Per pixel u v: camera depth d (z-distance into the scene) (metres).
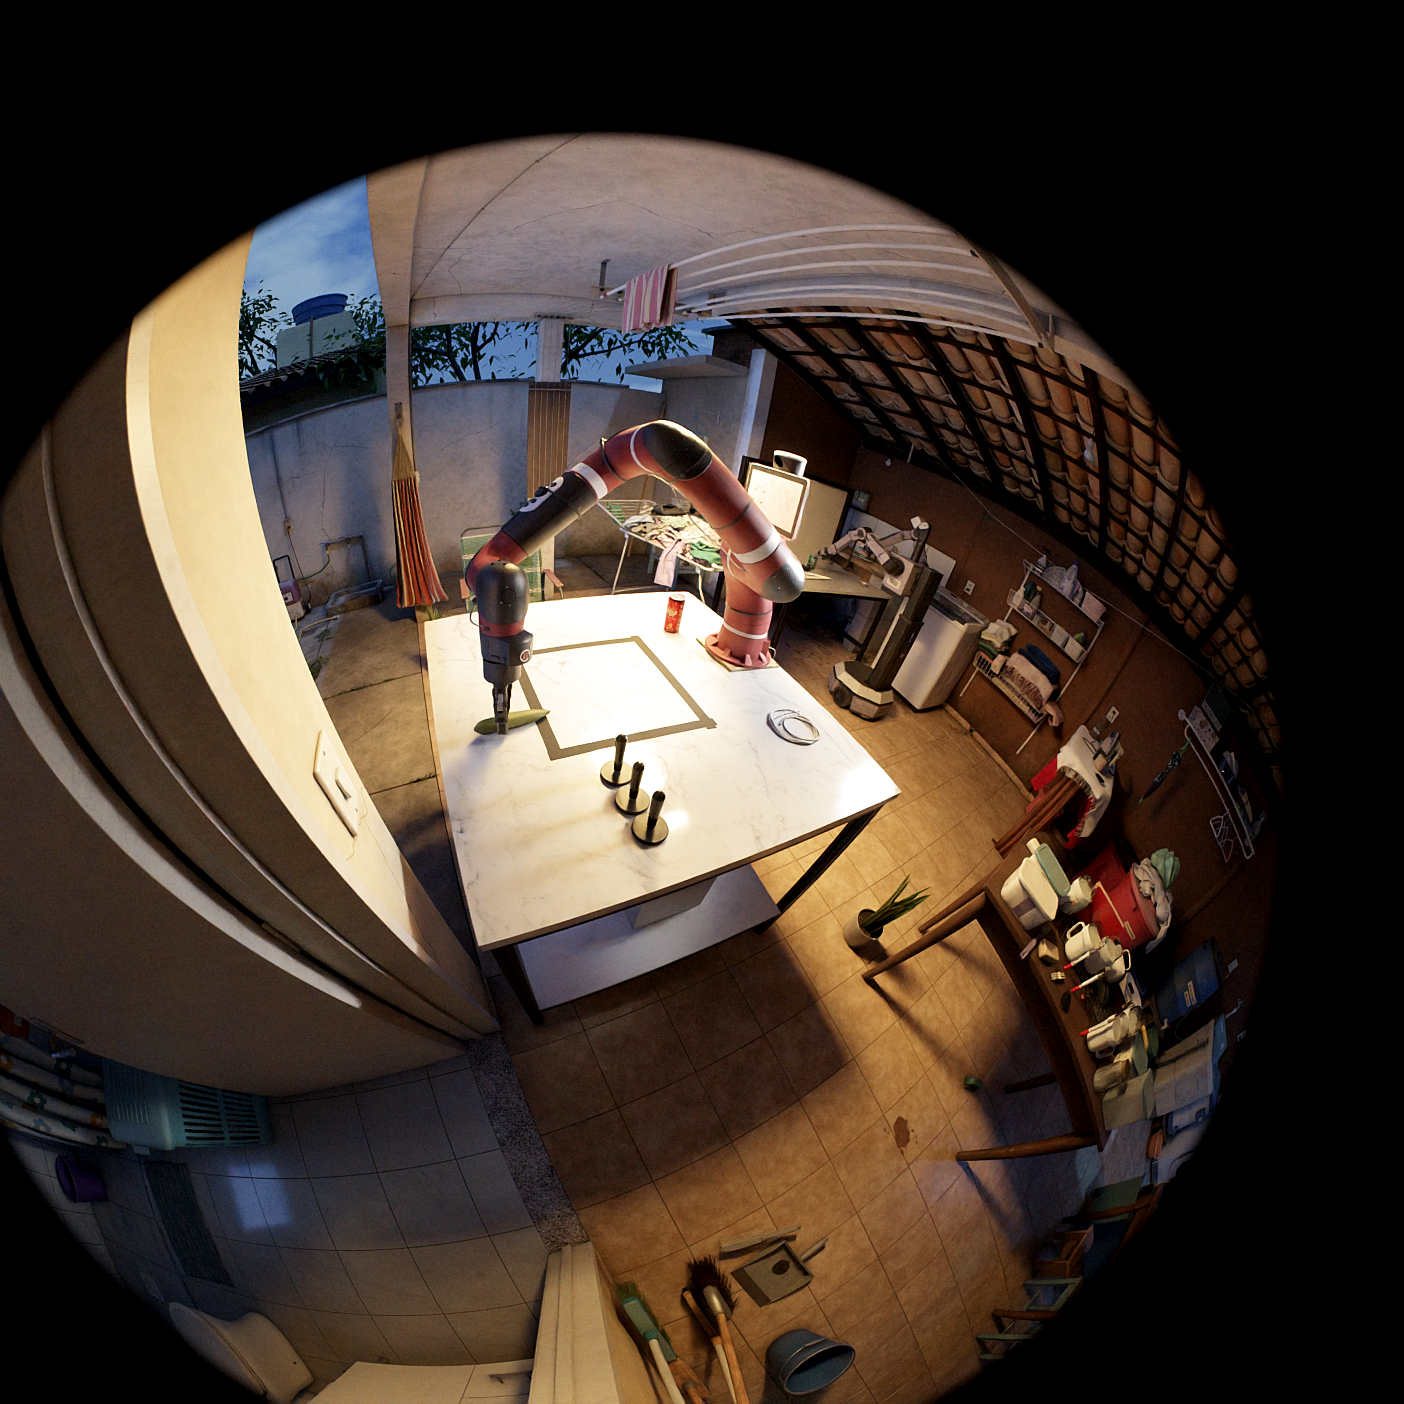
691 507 3.415
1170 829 0.902
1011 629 2.005
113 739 0.147
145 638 0.127
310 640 2.868
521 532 0.655
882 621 3.113
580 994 1.158
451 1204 0.846
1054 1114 0.811
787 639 3.277
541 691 0.955
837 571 2.689
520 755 0.815
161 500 0.089
